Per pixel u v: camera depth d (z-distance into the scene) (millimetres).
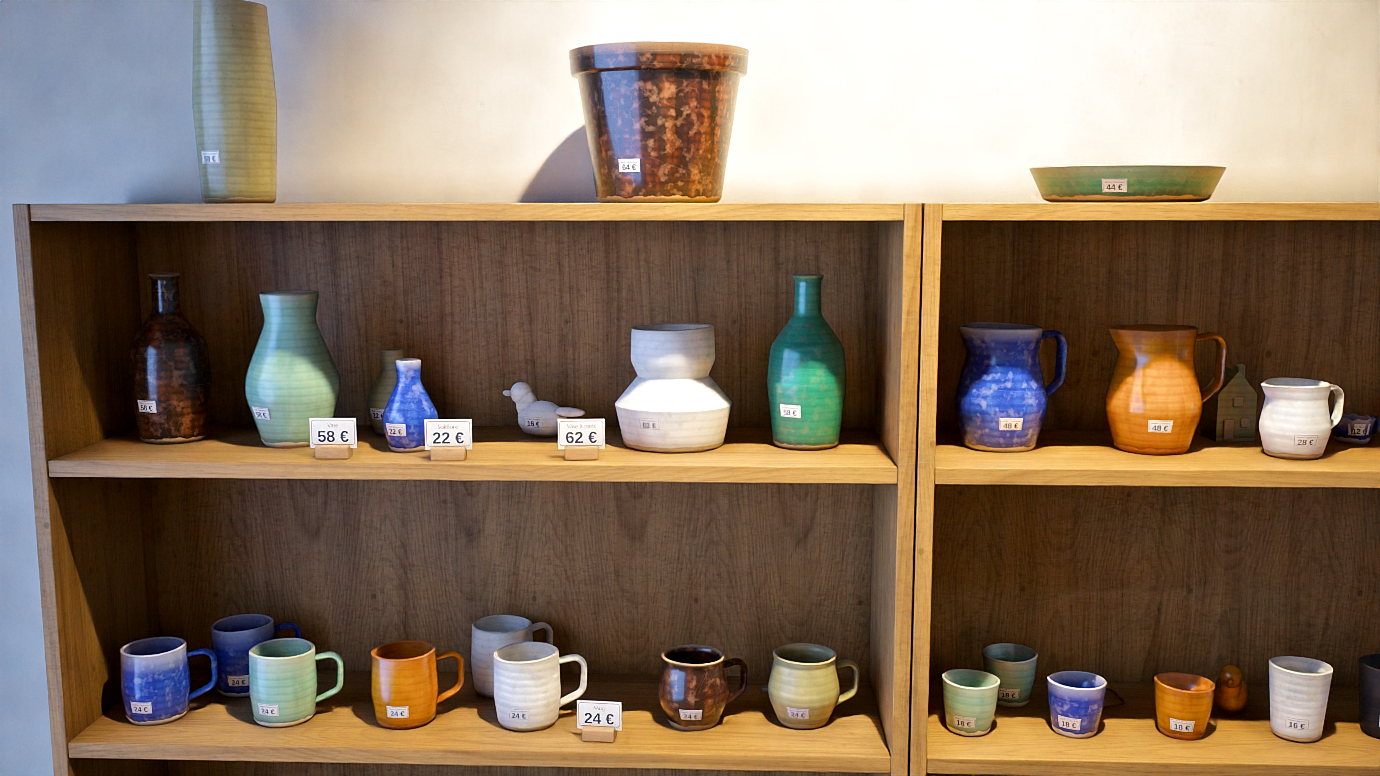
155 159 1801
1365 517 1787
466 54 1762
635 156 1551
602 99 1554
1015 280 1763
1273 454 1588
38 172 1812
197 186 1804
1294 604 1809
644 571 1844
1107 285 1758
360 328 1813
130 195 1810
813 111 1751
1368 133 1722
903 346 1511
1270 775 1566
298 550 1863
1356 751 1600
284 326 1640
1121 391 1608
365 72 1771
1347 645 1813
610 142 1563
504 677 1652
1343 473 1511
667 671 1661
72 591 1641
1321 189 1734
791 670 1654
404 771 1903
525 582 1854
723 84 1560
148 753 1628
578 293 1792
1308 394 1557
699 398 1618
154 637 1739
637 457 1595
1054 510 1805
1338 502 1786
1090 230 1749
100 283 1708
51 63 1789
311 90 1778
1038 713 1721
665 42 1506
